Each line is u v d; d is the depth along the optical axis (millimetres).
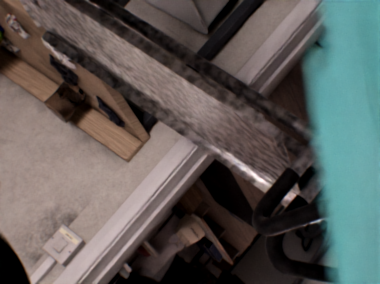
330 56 62
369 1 61
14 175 2741
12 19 2499
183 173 2600
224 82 1668
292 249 4790
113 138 2674
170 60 1591
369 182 54
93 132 2708
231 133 1715
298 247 4785
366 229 52
